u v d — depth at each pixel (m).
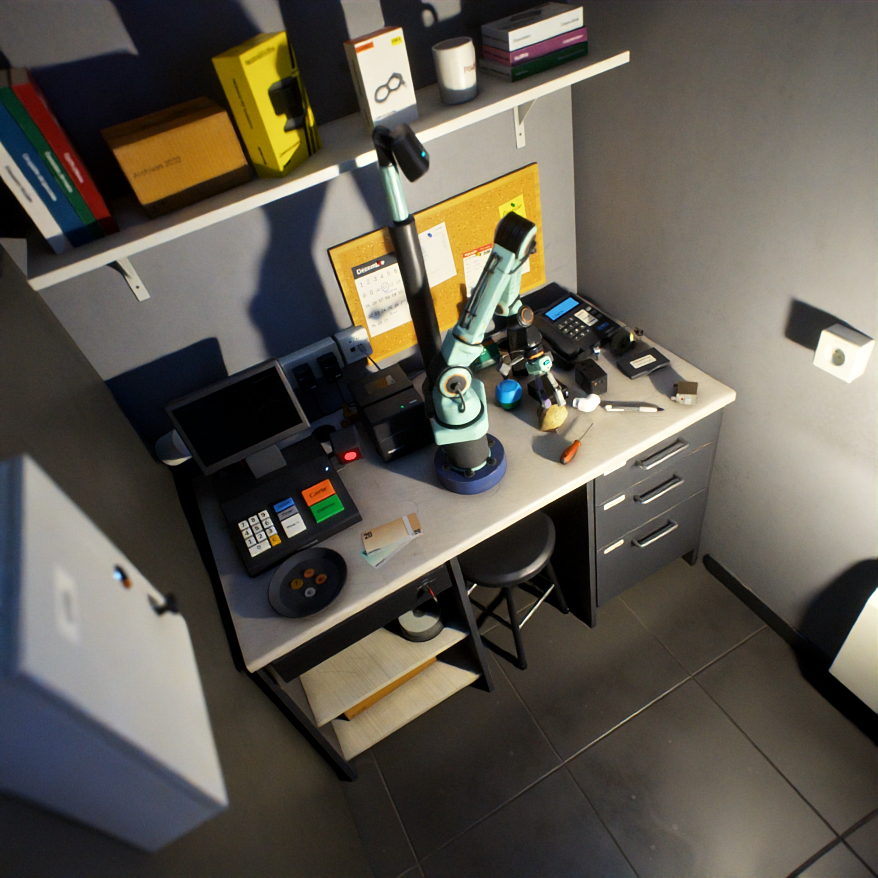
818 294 1.175
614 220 1.607
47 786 0.460
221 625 1.259
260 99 1.036
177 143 1.043
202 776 0.572
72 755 0.453
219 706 0.988
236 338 1.483
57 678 0.418
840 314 1.153
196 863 0.656
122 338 1.362
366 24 1.242
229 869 0.726
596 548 1.629
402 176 1.451
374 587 1.264
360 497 1.453
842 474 1.323
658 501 1.640
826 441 1.320
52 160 0.980
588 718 1.729
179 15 1.103
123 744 0.473
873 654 1.358
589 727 1.712
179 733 0.570
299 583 1.299
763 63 1.072
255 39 1.057
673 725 1.676
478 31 1.349
